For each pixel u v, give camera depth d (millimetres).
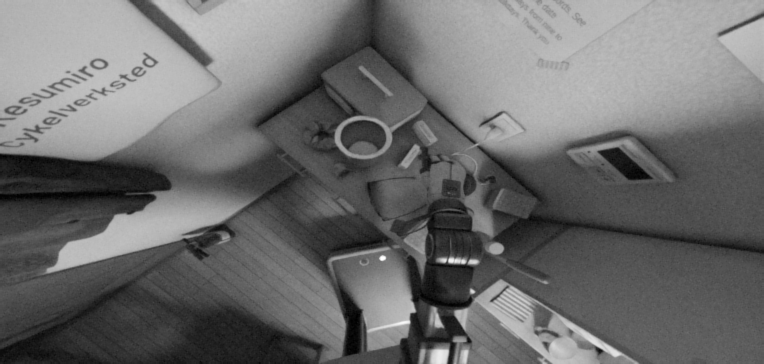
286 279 1547
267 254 1539
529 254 756
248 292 1530
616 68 331
